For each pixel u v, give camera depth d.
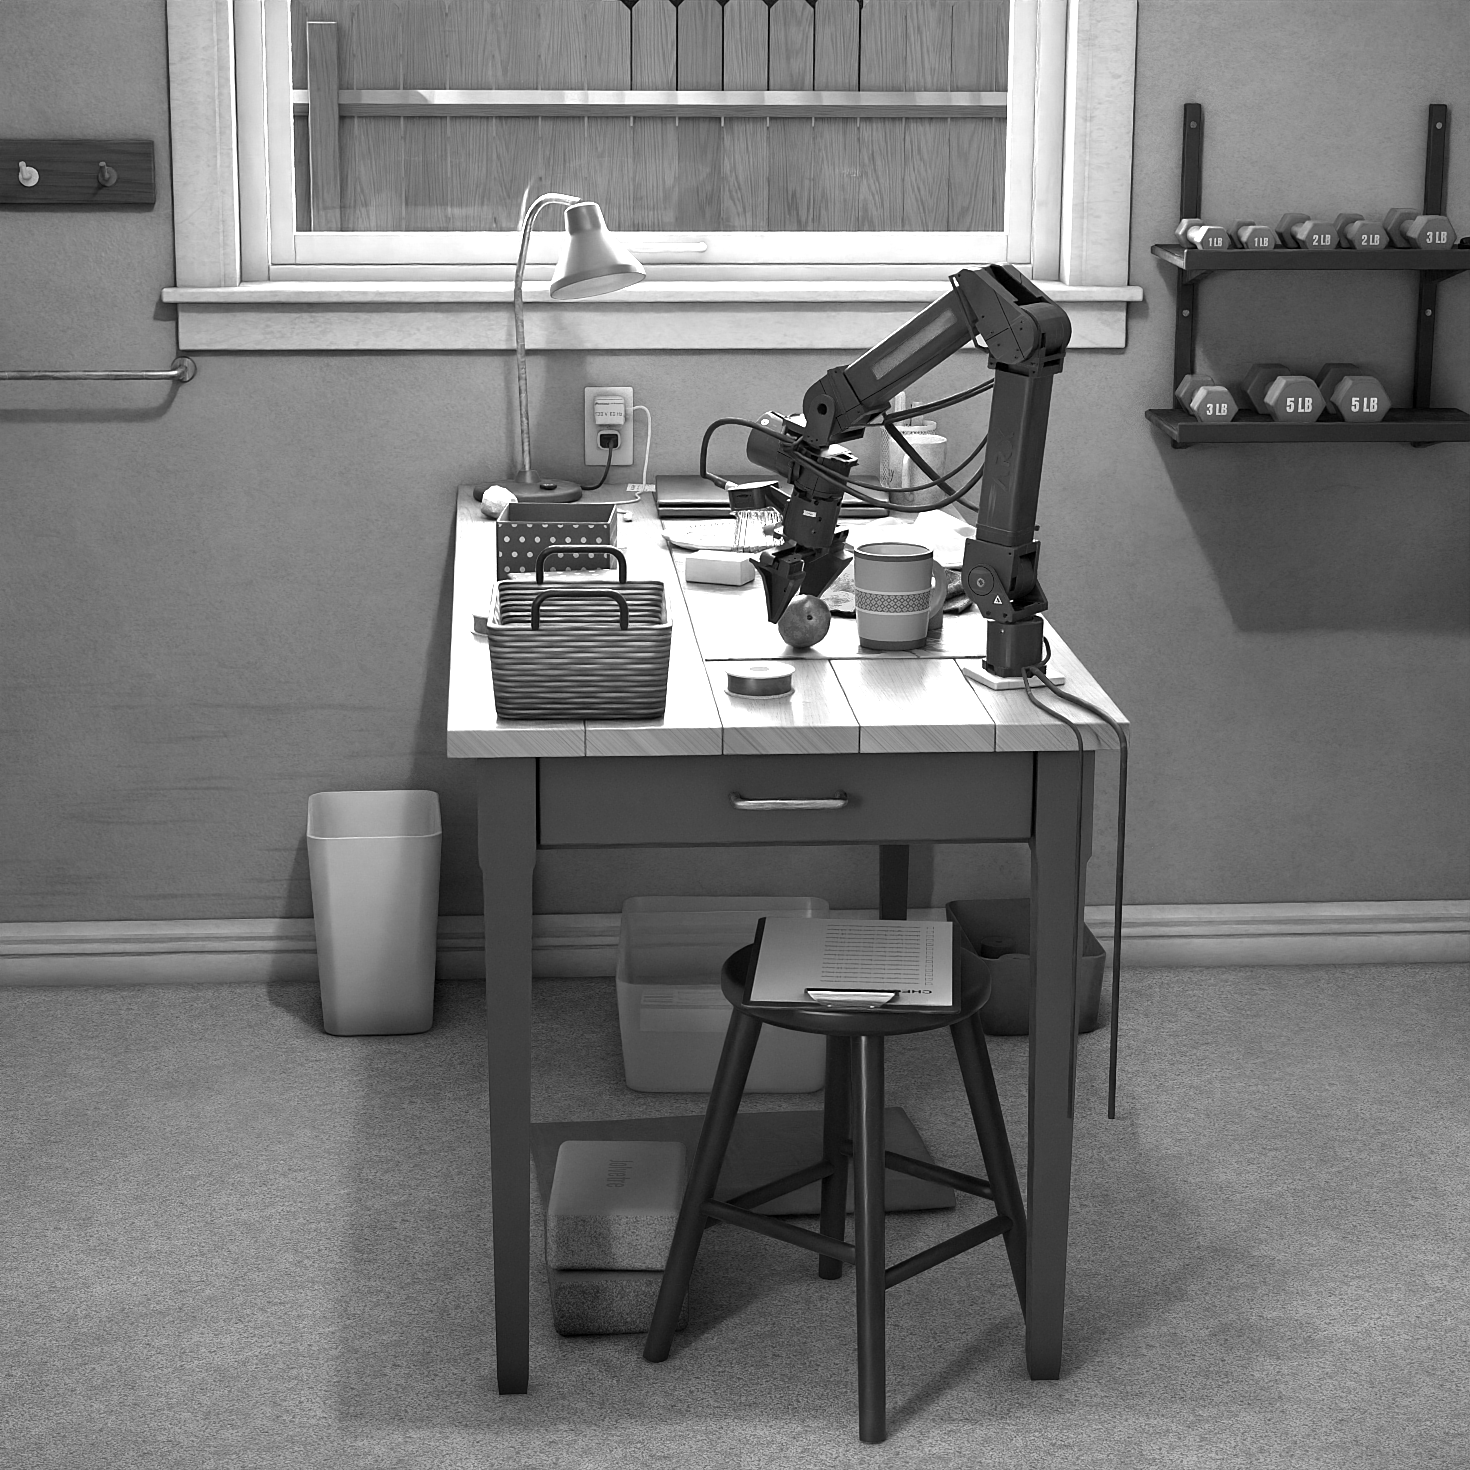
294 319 4.710
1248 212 4.793
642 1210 3.677
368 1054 4.626
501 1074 3.461
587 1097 4.462
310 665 4.846
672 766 3.397
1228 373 4.847
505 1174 3.490
